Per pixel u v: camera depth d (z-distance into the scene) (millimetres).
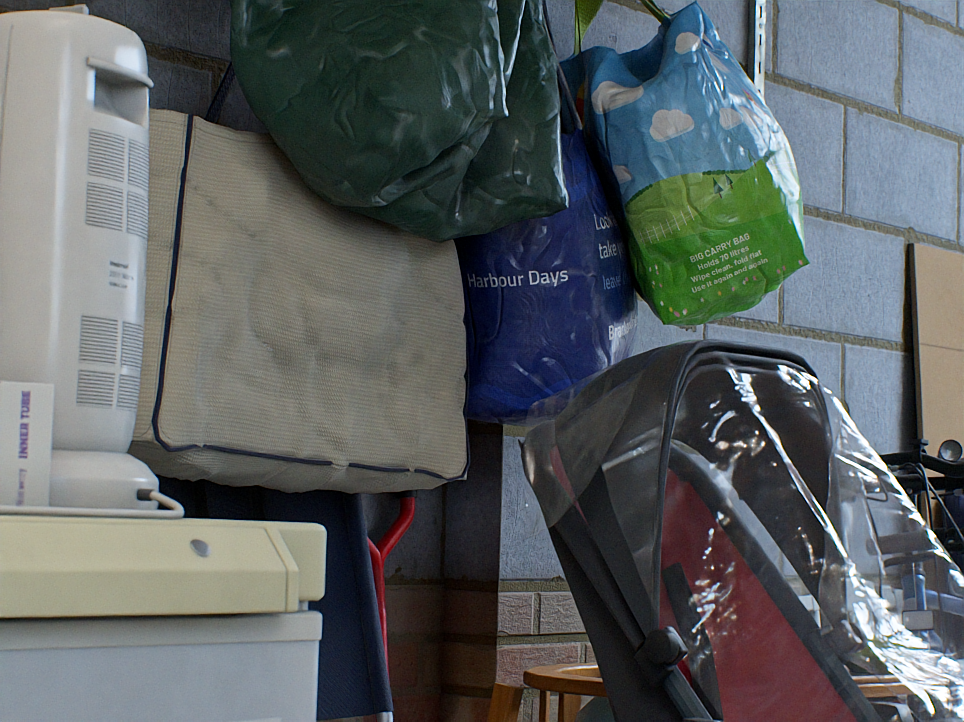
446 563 2974
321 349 2355
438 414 2525
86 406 1580
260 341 2300
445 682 2956
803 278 3726
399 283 2430
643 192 2602
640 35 3191
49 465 1471
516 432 2945
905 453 3315
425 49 2226
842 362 3821
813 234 3756
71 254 1573
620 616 2095
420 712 2929
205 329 2218
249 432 2293
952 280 4114
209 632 1497
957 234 4173
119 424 1618
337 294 2345
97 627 1420
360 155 2205
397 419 2471
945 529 3217
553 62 2480
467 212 2395
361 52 2231
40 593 1340
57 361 1564
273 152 2320
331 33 2264
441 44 2241
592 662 3062
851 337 3848
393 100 2175
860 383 3868
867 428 3884
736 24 3584
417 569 2932
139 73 1639
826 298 3784
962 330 4126
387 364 2443
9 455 1459
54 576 1349
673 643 2029
